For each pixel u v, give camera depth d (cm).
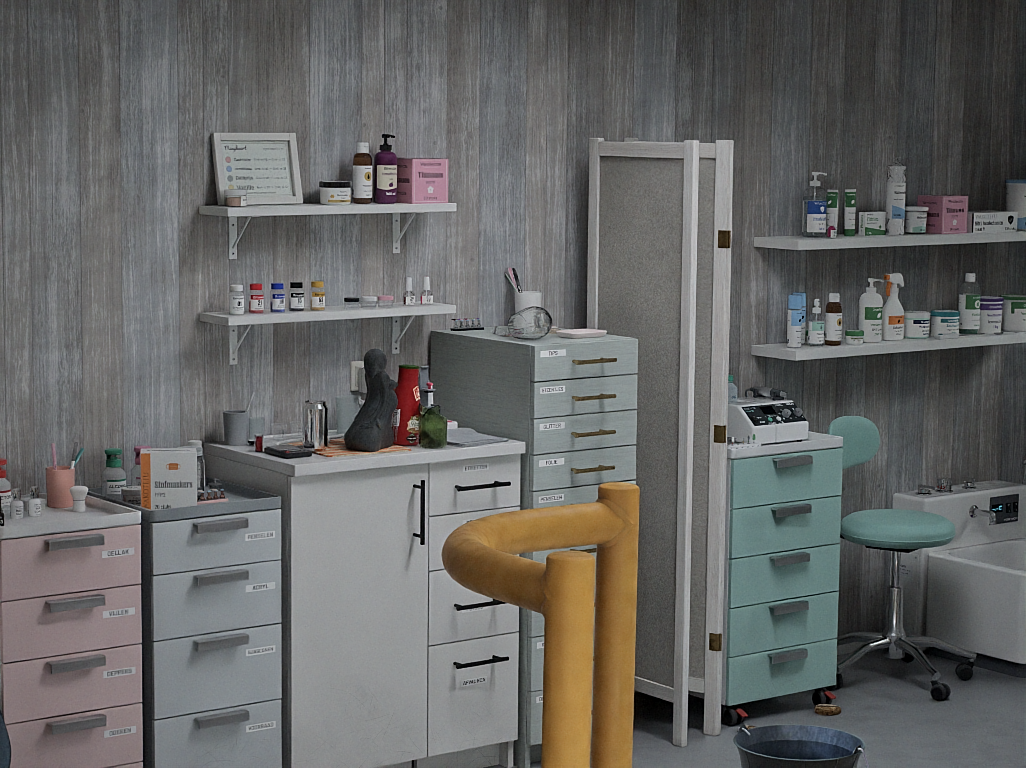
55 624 537.9
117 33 581.2
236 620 567.6
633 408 632.4
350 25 622.5
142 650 559.1
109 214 585.1
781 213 725.9
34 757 538.2
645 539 656.4
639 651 661.9
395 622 596.5
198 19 594.5
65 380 582.6
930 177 765.0
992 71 777.8
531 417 612.8
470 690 613.6
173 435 603.0
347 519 584.1
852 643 764.2
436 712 607.5
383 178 622.4
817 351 713.7
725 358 648.0
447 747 611.0
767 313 726.8
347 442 593.3
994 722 678.8
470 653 612.3
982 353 789.6
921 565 760.7
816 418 744.8
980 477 795.7
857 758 562.2
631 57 682.6
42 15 568.4
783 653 677.2
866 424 737.9
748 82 711.7
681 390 638.5
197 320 603.7
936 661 753.3
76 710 543.6
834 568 689.2
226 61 600.8
